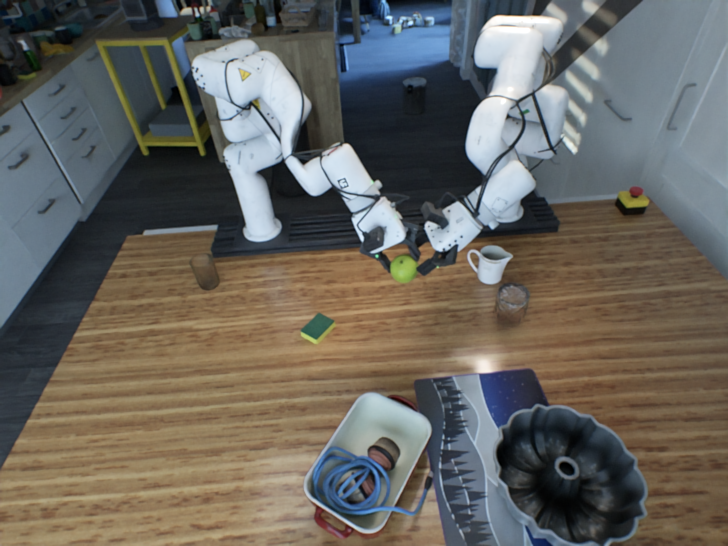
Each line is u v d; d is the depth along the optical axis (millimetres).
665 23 1755
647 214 1547
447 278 1378
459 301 1305
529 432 968
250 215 1443
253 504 929
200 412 1092
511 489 907
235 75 974
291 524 897
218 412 1089
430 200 3162
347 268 1438
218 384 1147
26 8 3592
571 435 955
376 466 907
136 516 927
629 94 2006
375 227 1024
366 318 1279
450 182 3315
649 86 1869
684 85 1676
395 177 3412
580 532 848
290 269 1451
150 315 1339
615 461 890
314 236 1503
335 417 1060
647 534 850
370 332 1241
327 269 1440
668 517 869
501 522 876
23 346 2401
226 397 1118
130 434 1061
